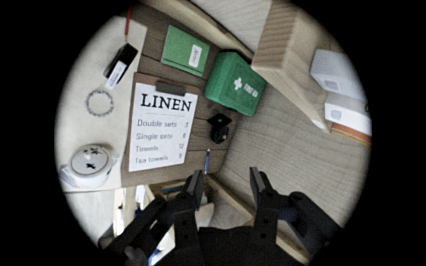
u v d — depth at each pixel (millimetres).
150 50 349
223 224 780
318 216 71
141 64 350
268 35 66
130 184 468
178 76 431
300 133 526
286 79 71
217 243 67
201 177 139
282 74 66
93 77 290
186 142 555
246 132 700
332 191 436
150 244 82
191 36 392
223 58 458
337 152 434
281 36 61
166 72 402
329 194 442
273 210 76
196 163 650
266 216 73
